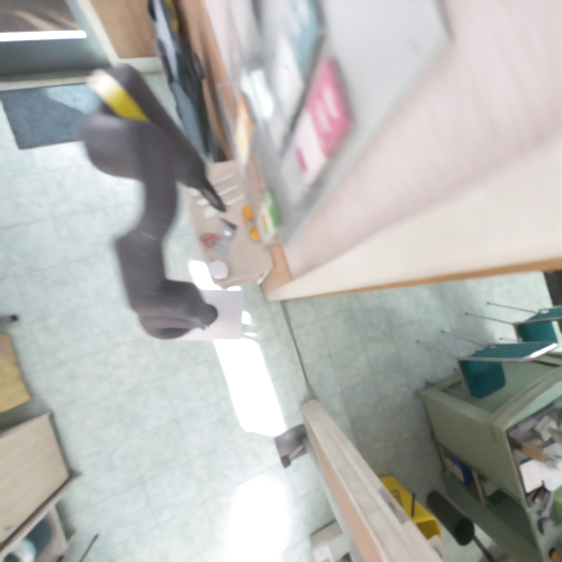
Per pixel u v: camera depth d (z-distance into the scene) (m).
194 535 1.588
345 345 1.919
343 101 0.258
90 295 1.528
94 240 1.551
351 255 0.356
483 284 2.290
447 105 0.175
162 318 0.457
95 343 1.519
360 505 0.897
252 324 1.756
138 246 0.310
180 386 1.620
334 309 1.915
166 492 1.564
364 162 0.281
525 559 1.487
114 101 0.248
